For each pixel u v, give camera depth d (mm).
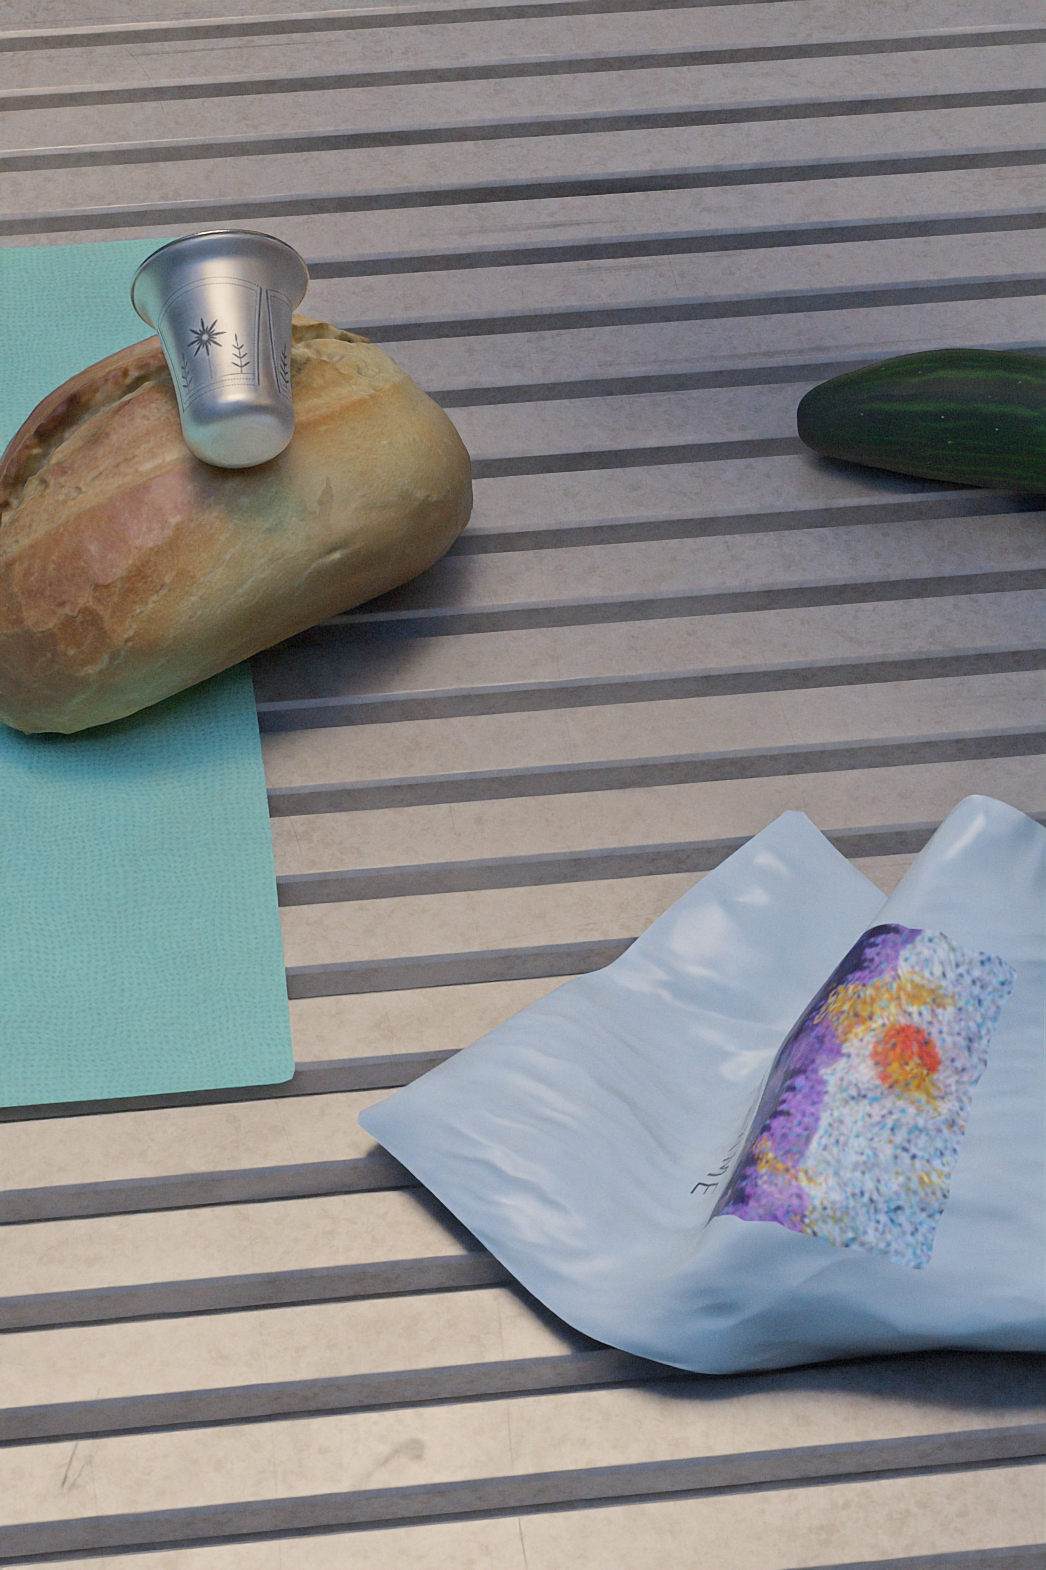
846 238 1186
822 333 1145
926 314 1152
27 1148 933
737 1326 876
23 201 1185
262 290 977
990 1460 889
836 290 1160
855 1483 870
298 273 990
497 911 987
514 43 1243
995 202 1189
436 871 999
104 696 996
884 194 1191
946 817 913
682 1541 859
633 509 1092
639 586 1070
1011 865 902
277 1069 950
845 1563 856
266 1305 917
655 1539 859
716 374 1137
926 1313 871
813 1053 890
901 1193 873
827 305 1163
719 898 972
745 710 1037
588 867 1005
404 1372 890
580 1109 922
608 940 981
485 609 1065
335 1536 859
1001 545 1083
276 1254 912
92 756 1022
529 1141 914
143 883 991
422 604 1064
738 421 1118
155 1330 897
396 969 977
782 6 1258
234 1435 877
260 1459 873
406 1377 890
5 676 999
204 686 1041
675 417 1119
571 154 1203
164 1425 893
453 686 1043
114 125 1212
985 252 1172
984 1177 878
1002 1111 887
